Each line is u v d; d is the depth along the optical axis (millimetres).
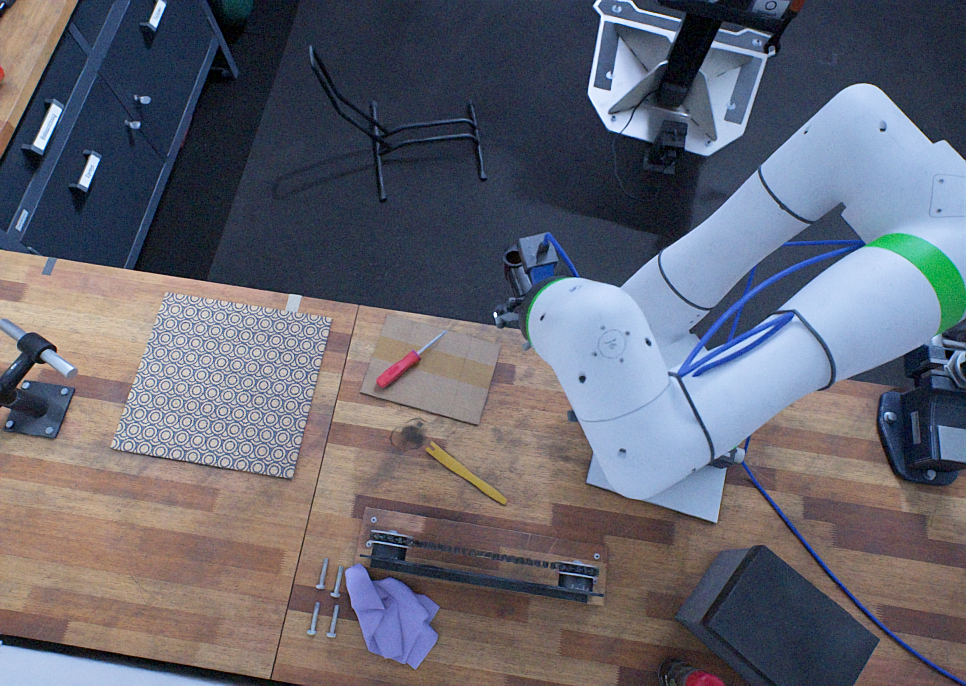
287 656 1051
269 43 2571
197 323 1246
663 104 2466
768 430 1199
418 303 2185
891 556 1124
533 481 1158
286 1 2650
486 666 1051
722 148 2431
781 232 823
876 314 637
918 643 1076
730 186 2373
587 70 2549
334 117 2446
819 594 940
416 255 2248
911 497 1160
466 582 1075
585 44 2595
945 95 2538
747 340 663
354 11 2633
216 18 2611
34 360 1081
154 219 2282
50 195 1613
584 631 1073
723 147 2433
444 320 1263
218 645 1054
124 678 989
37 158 1552
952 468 1128
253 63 2534
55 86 1576
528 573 1086
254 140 2406
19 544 1103
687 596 1095
